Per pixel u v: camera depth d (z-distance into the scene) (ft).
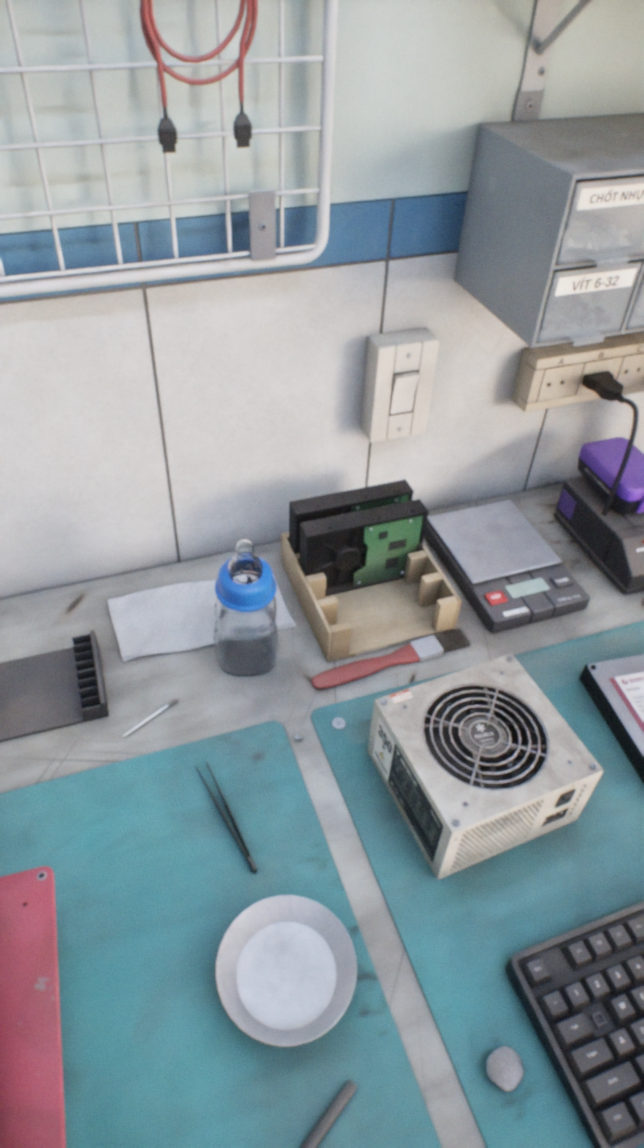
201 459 2.834
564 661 2.779
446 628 2.855
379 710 2.267
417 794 2.147
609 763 2.471
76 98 1.955
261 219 2.228
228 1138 1.729
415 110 2.252
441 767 2.122
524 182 2.182
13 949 1.729
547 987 1.925
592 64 2.334
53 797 2.331
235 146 2.155
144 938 2.039
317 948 1.991
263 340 2.591
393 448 3.112
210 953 2.016
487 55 2.216
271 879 2.164
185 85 2.016
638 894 2.161
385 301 2.647
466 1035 1.892
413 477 3.260
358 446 3.043
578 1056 1.799
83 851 2.209
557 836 2.282
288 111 2.140
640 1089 1.785
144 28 1.736
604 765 2.465
